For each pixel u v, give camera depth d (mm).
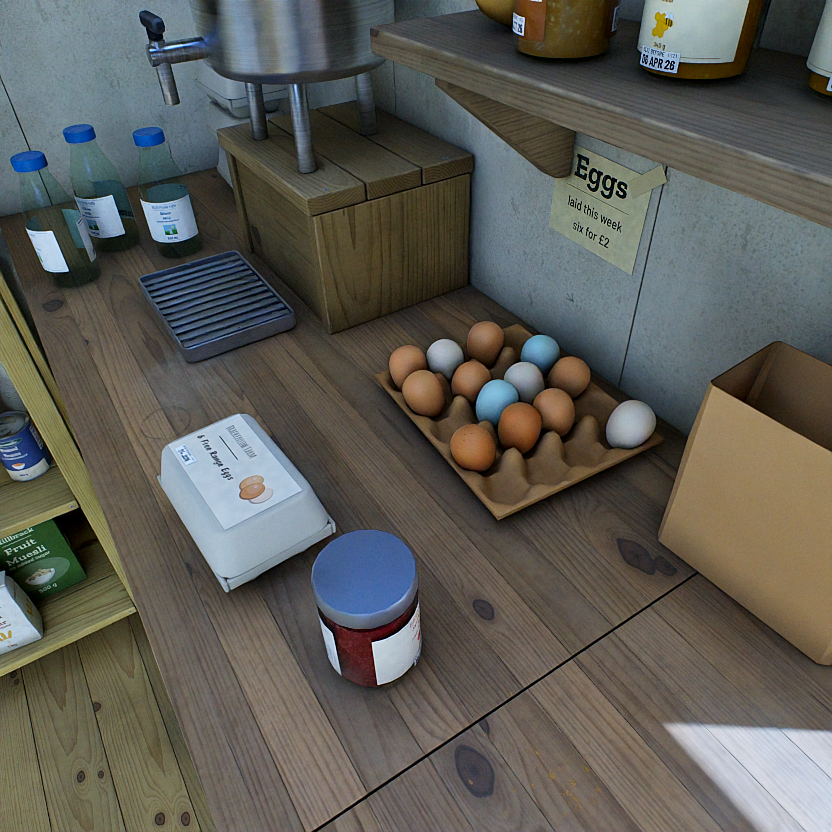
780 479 461
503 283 884
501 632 533
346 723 482
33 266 1031
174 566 592
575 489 647
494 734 473
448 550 596
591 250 718
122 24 1120
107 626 1566
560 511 627
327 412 746
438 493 648
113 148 1216
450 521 621
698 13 388
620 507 628
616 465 670
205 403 764
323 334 864
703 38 395
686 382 675
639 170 625
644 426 644
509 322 873
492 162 808
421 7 812
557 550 593
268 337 863
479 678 505
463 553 593
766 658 510
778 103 386
